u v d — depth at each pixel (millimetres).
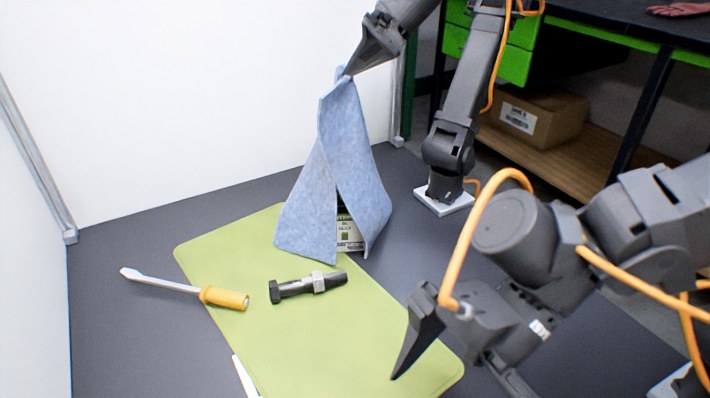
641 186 346
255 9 735
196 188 853
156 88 725
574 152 2147
